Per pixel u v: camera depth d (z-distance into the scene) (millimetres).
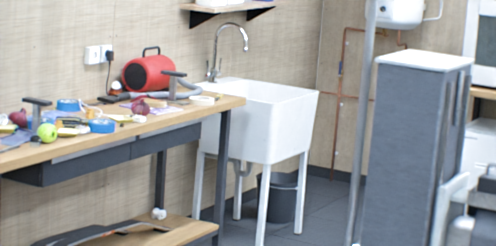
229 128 5480
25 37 4595
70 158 4238
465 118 2941
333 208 6804
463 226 2853
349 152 7431
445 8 6951
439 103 2753
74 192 5112
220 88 5999
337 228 6384
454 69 2817
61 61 4855
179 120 4902
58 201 5006
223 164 5491
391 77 2806
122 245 5101
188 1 5769
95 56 5049
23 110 4383
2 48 4469
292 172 7348
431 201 2816
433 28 7011
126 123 4633
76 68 4968
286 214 6394
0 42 4450
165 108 4990
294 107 5768
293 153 5894
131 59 5369
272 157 5662
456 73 2832
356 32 7277
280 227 6322
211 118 5765
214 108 5180
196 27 5890
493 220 2769
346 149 7438
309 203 6879
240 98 5417
